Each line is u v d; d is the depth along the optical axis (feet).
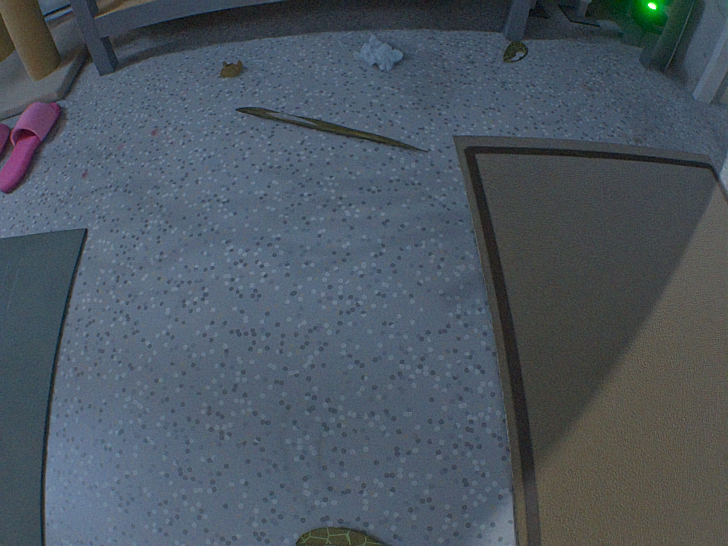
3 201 1.982
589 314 1.630
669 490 1.285
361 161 2.002
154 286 1.721
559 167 1.975
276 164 2.002
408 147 1.991
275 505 1.347
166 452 1.418
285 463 1.414
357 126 2.110
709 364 1.507
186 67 2.407
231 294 1.702
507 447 1.428
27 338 1.586
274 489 1.372
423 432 1.461
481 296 1.691
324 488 1.376
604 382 1.502
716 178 1.997
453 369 1.562
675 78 2.471
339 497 1.363
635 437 1.396
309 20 2.605
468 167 1.963
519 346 1.577
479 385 1.533
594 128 2.142
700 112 2.306
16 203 1.967
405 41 2.469
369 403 1.510
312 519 1.327
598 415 1.445
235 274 1.742
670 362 1.523
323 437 1.457
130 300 1.692
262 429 1.467
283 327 1.640
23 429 1.399
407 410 1.497
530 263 1.735
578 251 1.761
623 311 1.632
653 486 1.302
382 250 1.786
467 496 1.356
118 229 1.856
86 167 2.051
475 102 2.202
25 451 1.357
